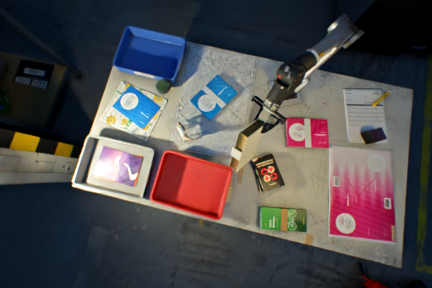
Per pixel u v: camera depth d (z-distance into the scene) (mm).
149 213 1791
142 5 2148
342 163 1024
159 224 1775
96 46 2065
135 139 1040
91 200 1807
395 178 1013
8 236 1754
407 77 2021
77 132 1912
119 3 2151
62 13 2126
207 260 1728
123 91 1080
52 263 1718
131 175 999
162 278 1702
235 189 1000
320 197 995
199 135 1043
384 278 1712
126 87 1084
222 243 1751
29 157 1030
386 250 956
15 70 1781
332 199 988
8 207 1794
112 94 1081
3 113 1714
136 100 1069
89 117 1937
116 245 1744
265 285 1697
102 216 1784
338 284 1701
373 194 998
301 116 1065
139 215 1787
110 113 1059
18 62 1794
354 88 1093
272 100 695
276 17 2131
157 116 1057
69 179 1351
